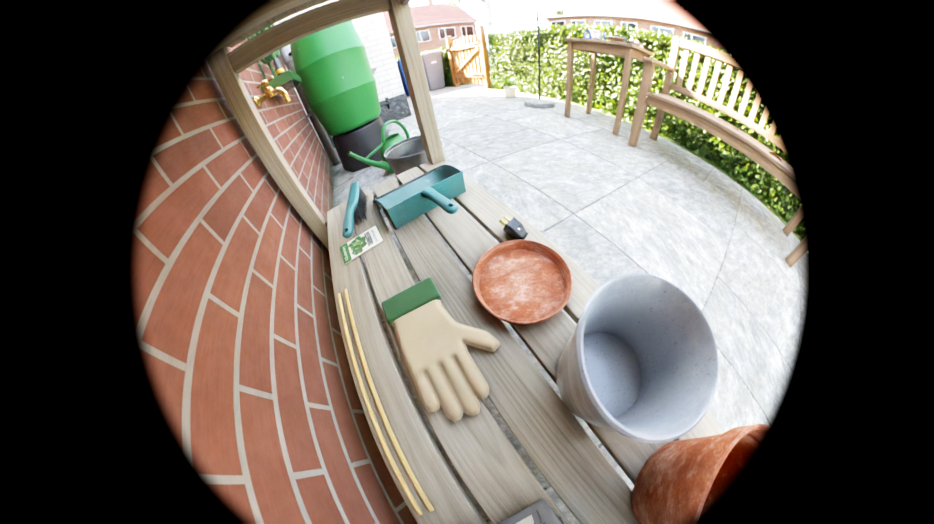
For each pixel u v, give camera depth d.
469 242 0.444
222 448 0.082
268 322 0.264
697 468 0.081
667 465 0.125
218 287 0.180
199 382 0.098
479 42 2.309
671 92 1.015
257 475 0.097
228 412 0.115
